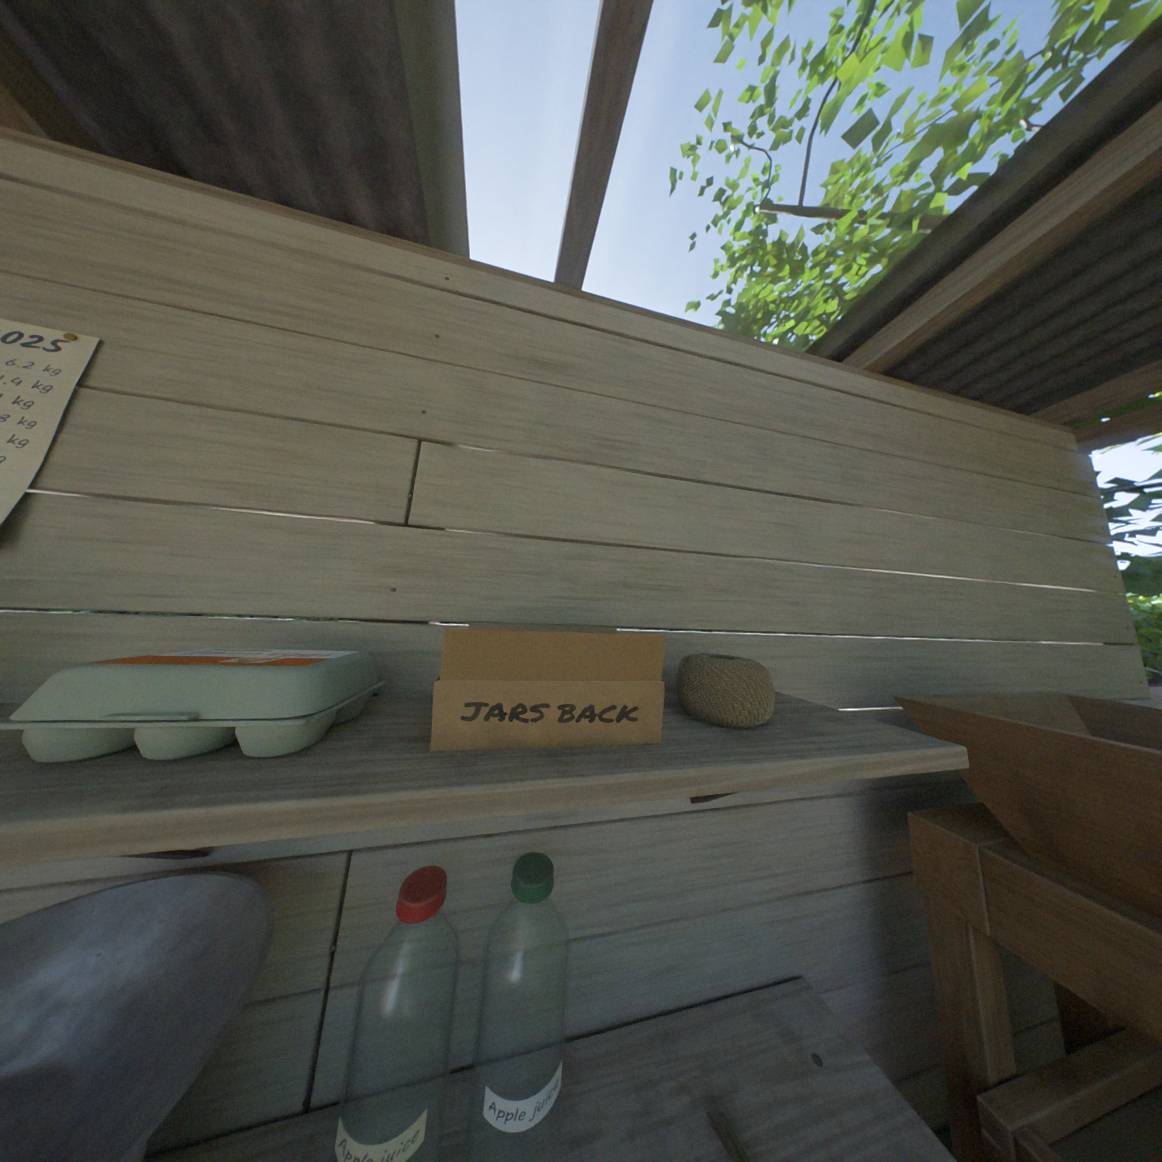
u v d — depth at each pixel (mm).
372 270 383
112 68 342
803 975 368
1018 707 377
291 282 358
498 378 398
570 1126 250
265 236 357
